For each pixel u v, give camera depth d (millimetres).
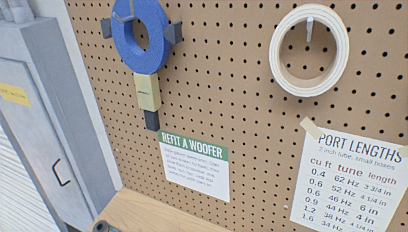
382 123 350
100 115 663
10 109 723
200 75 454
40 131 700
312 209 481
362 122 362
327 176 431
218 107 469
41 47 576
